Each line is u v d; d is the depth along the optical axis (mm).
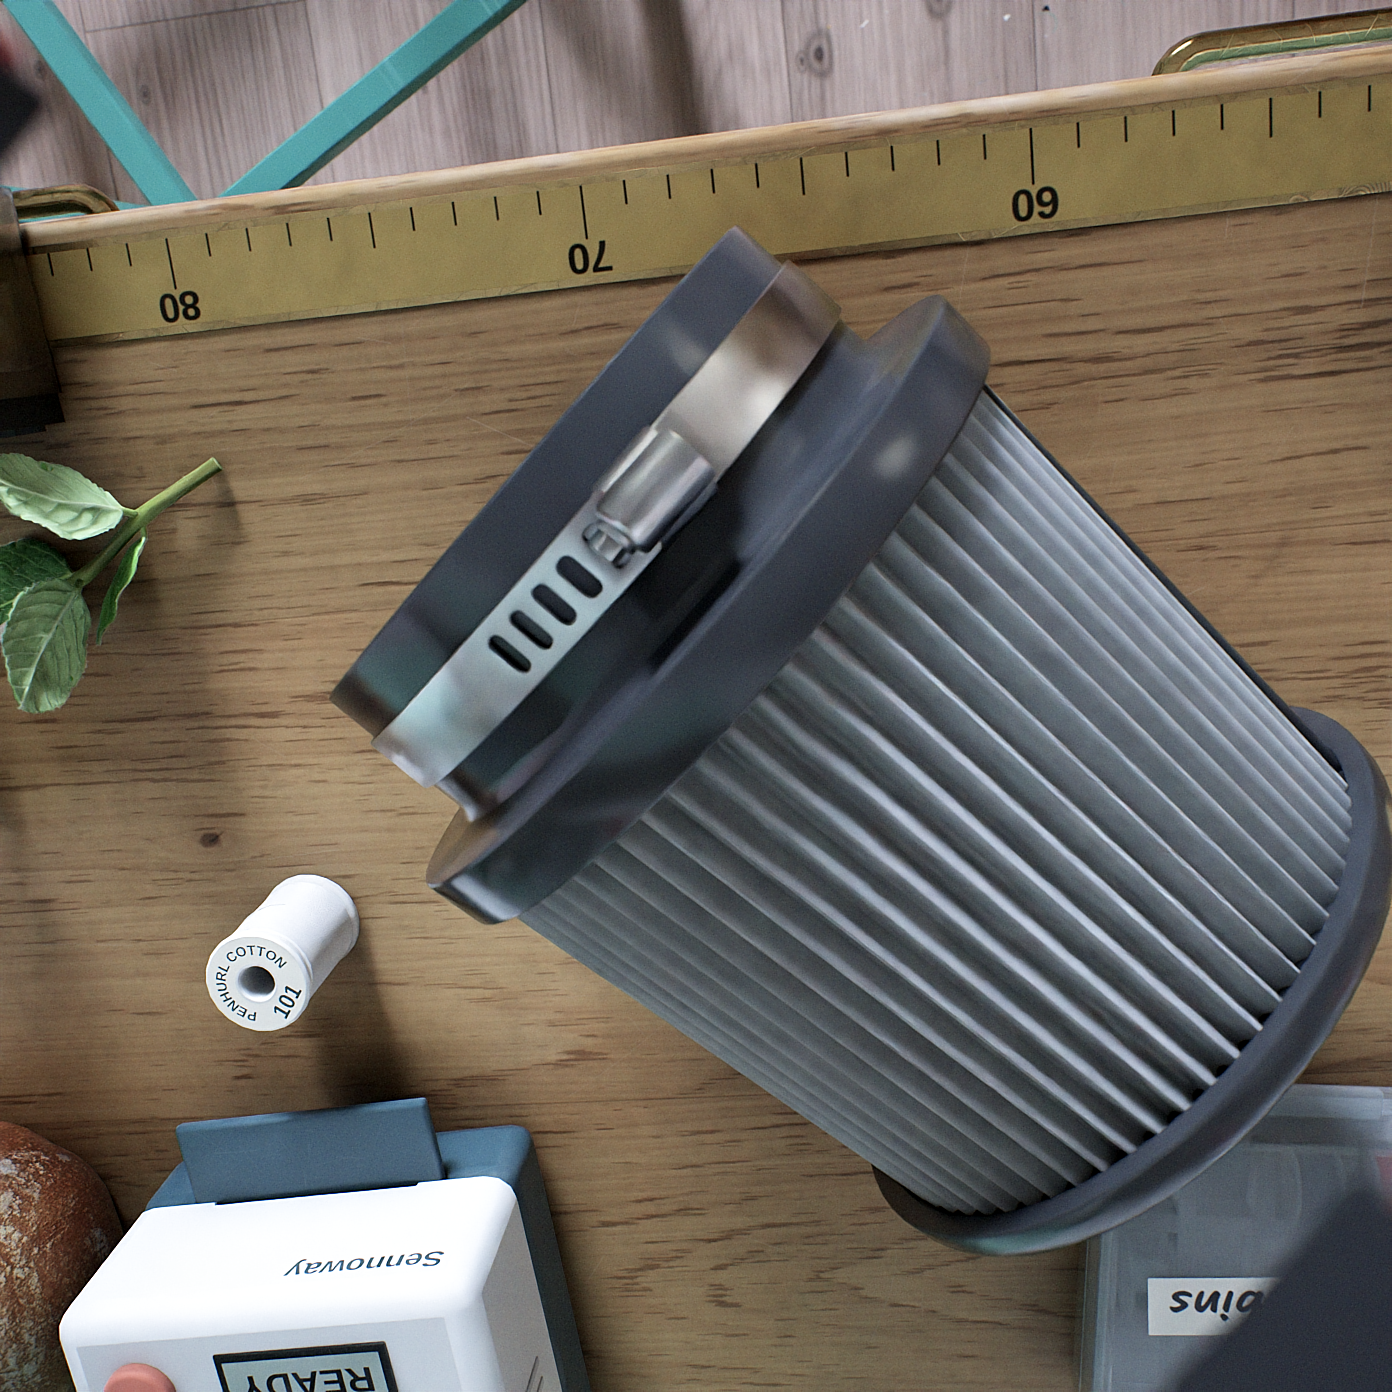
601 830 219
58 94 1224
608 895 235
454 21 1047
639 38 1162
